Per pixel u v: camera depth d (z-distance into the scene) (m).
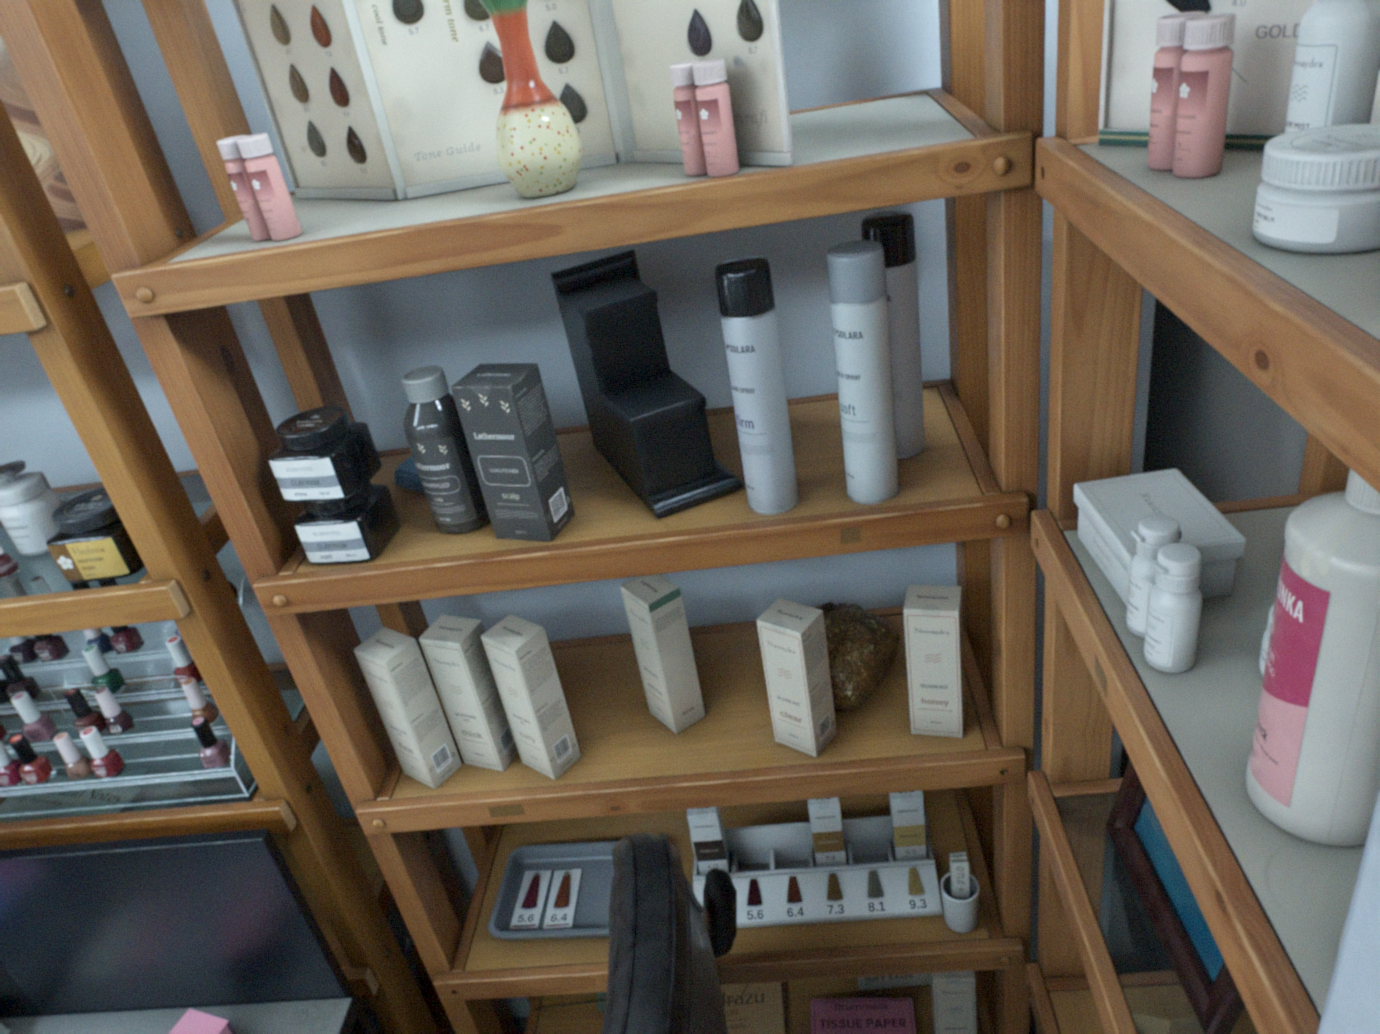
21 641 1.410
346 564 1.120
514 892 1.575
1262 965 0.551
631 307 1.105
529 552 1.074
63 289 1.017
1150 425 1.690
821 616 1.174
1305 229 0.492
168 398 1.017
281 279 0.928
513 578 1.087
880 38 1.149
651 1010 0.806
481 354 1.368
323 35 0.992
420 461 1.097
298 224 0.958
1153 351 1.636
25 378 1.419
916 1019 1.666
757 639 1.465
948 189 0.860
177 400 1.017
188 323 1.011
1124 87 0.737
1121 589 0.844
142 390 1.420
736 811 1.654
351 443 1.074
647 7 0.922
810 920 1.442
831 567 1.517
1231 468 1.388
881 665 1.317
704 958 0.974
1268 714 0.607
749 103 0.882
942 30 1.069
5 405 1.442
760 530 1.042
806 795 1.231
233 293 0.937
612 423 1.138
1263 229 0.513
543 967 1.451
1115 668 0.774
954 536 1.034
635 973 0.839
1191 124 0.631
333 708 1.220
